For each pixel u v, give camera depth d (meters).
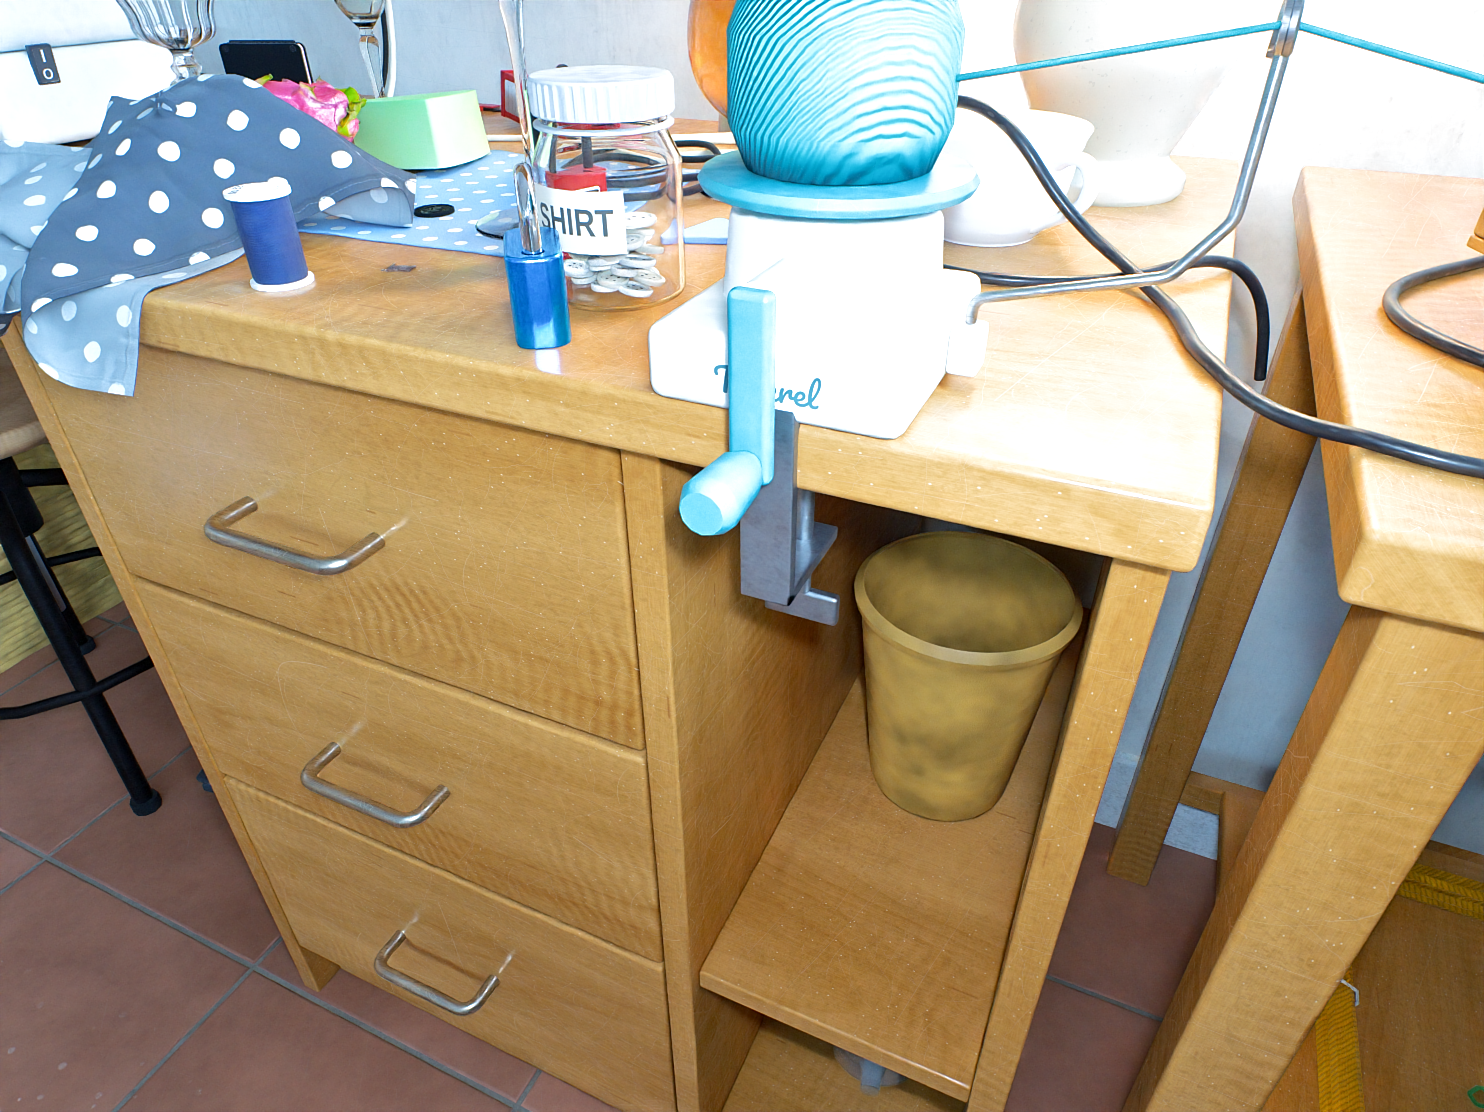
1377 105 0.681
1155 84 0.545
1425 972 0.770
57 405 0.579
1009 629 0.735
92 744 1.241
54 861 1.087
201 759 0.768
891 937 0.646
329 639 0.586
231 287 0.468
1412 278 0.453
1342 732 0.334
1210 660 0.870
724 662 0.531
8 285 0.495
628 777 0.527
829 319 0.331
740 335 0.303
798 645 0.665
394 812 0.602
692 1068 0.681
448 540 0.485
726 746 0.570
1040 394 0.356
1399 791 0.336
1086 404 0.349
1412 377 0.368
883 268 0.324
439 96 0.652
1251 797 0.950
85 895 1.047
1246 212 0.750
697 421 0.354
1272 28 0.269
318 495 0.513
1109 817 1.114
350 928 0.822
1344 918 0.374
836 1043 0.598
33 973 0.969
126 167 0.493
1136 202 0.591
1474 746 0.316
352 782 0.674
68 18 0.734
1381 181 0.650
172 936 1.004
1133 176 0.589
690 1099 0.709
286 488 0.522
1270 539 0.789
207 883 1.059
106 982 0.960
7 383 1.051
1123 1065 0.885
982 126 0.553
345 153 0.513
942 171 0.333
